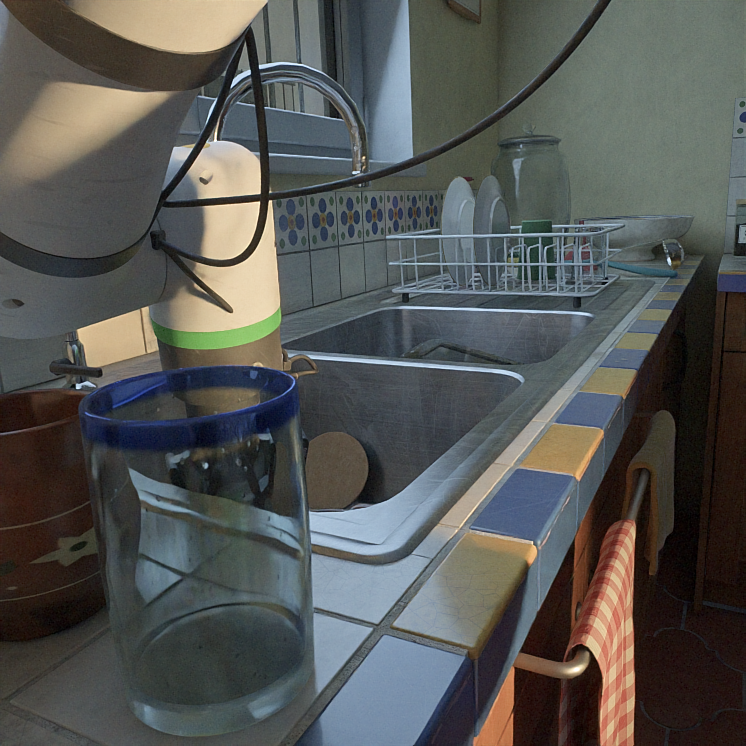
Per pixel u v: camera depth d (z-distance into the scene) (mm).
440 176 1800
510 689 505
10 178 324
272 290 541
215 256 487
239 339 527
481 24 1988
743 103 1864
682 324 1942
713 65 1886
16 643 308
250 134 1260
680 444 2157
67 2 243
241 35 290
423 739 244
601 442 546
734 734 1400
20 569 289
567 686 502
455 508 424
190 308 508
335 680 277
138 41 255
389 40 1601
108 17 245
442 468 480
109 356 867
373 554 365
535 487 448
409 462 819
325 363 850
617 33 1976
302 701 264
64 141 304
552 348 1118
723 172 1934
